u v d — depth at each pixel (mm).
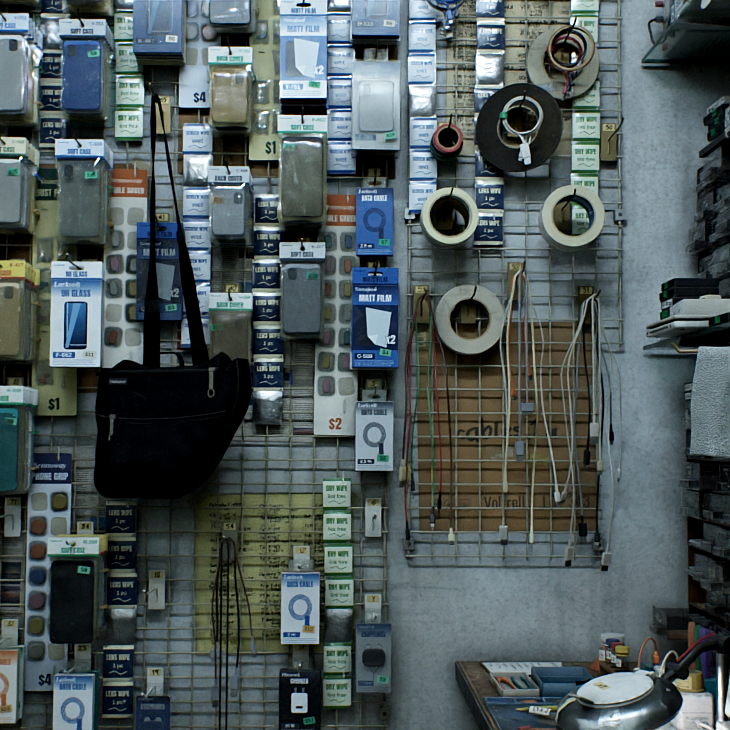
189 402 2231
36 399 2385
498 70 2450
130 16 2442
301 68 2348
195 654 2401
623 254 2461
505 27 2479
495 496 2428
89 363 2285
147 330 2374
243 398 2241
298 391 2431
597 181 2446
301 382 2432
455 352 2428
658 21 2445
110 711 2368
